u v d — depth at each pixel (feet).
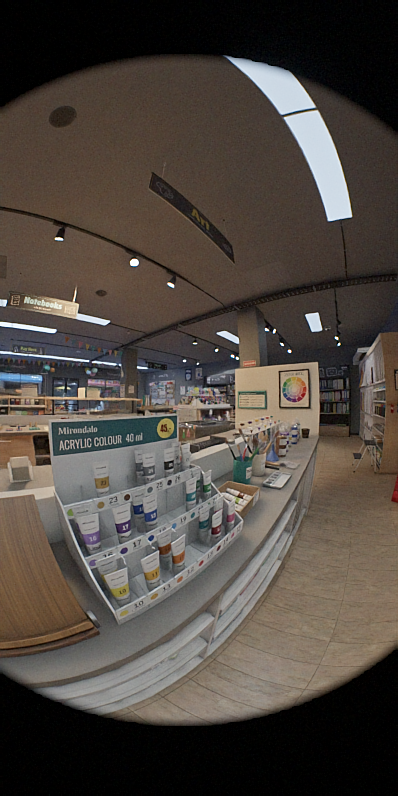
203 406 17.200
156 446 1.716
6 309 8.814
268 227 4.679
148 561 0.749
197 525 1.326
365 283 5.681
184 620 0.554
